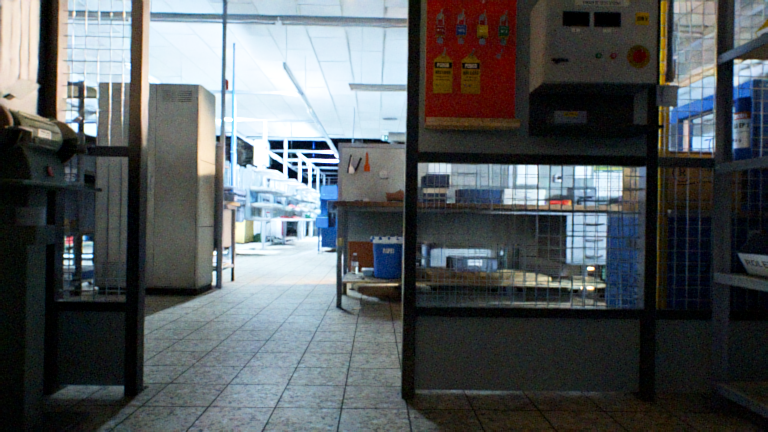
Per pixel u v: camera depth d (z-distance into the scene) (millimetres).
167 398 1907
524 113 1951
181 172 4323
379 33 7676
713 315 1863
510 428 1685
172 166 4321
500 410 1844
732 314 1974
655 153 1959
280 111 13426
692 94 9852
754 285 1664
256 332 3026
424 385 1969
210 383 2087
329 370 2294
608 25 1781
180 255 4322
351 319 3469
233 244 5420
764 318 1976
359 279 4083
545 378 1977
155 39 8109
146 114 1969
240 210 8630
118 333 1950
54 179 1608
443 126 1884
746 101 1761
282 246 12176
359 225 4726
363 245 4891
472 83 1922
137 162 1926
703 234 2143
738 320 1974
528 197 3980
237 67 9551
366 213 4727
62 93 1952
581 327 1980
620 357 1982
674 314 1970
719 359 1863
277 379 2154
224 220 5171
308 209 13304
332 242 10325
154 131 4320
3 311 1537
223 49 4818
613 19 1781
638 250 2007
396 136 7342
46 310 1920
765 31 1760
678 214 2122
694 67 9061
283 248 11387
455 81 1926
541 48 1810
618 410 1865
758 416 1830
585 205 1983
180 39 8088
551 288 4888
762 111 1993
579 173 4760
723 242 1863
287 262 7823
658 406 1913
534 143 1951
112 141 4313
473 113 1927
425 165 4737
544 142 1952
